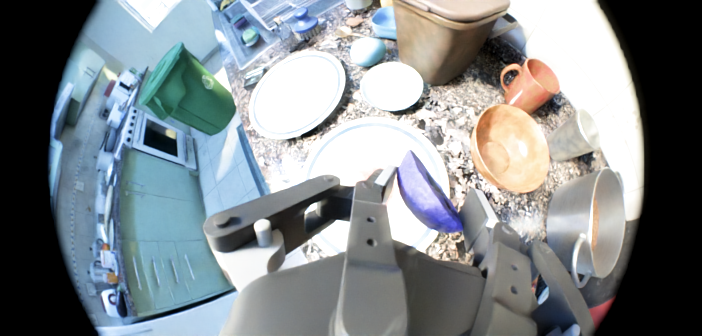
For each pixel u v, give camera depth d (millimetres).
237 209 51
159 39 1532
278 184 310
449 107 279
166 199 1025
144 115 1087
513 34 213
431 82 289
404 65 299
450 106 279
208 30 2027
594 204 138
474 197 84
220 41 594
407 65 312
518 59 237
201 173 1573
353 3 377
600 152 135
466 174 243
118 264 425
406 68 300
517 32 202
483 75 280
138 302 409
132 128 905
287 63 379
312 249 263
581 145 133
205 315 712
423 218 89
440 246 224
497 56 279
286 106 355
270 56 437
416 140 257
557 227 155
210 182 1501
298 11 358
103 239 550
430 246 227
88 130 625
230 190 1409
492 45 272
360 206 54
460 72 281
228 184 1434
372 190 74
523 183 191
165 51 1746
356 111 317
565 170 192
